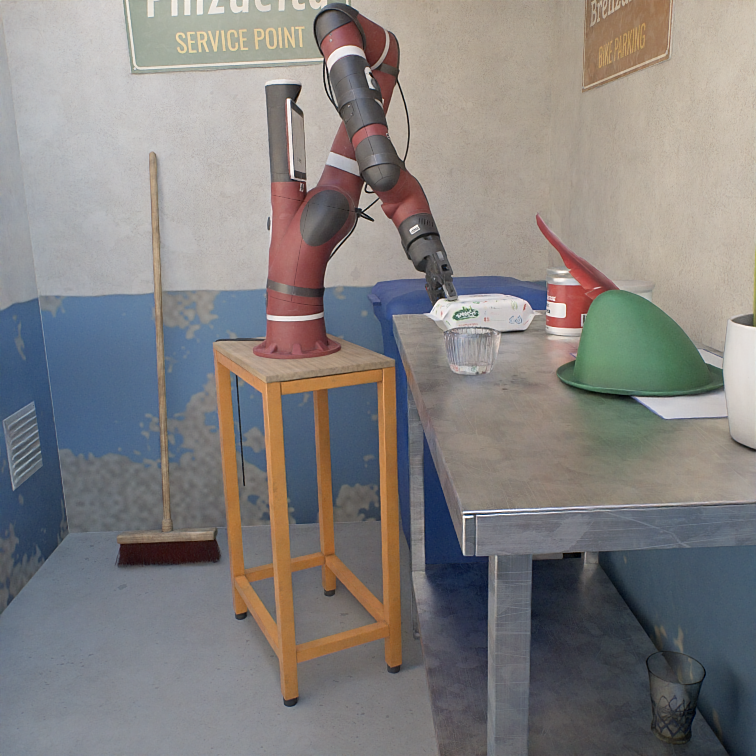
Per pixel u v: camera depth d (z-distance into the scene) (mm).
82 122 2410
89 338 2566
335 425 2666
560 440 881
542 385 1135
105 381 2601
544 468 793
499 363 1290
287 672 1735
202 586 2322
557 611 1755
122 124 2415
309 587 2298
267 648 1991
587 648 1610
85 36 2353
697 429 908
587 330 1127
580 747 1324
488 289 2105
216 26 2356
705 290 1418
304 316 1754
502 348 1415
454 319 1546
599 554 2106
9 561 2256
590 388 1082
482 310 1553
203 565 2456
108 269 2516
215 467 2685
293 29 2366
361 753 1605
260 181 2470
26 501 2384
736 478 751
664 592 1659
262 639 2032
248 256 2523
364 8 2364
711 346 1402
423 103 2434
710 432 895
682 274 1515
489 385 1144
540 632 1673
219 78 2395
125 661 1951
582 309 1505
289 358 1733
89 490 2688
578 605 1778
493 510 692
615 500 706
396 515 1780
